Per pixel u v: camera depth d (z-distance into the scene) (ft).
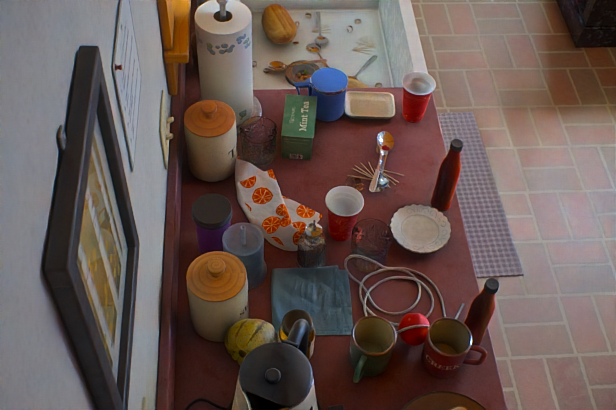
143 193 4.223
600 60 11.576
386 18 8.200
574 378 8.398
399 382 4.990
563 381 8.370
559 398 8.248
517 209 9.779
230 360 5.029
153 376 4.433
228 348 4.893
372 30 8.417
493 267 9.203
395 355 5.105
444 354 4.772
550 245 9.463
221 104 5.716
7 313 1.783
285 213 5.672
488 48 11.623
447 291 5.424
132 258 3.337
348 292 5.373
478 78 11.214
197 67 6.538
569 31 11.921
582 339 8.693
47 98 2.204
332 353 5.093
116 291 3.047
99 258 2.716
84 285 2.454
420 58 7.079
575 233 9.591
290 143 5.961
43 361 2.082
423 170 6.091
